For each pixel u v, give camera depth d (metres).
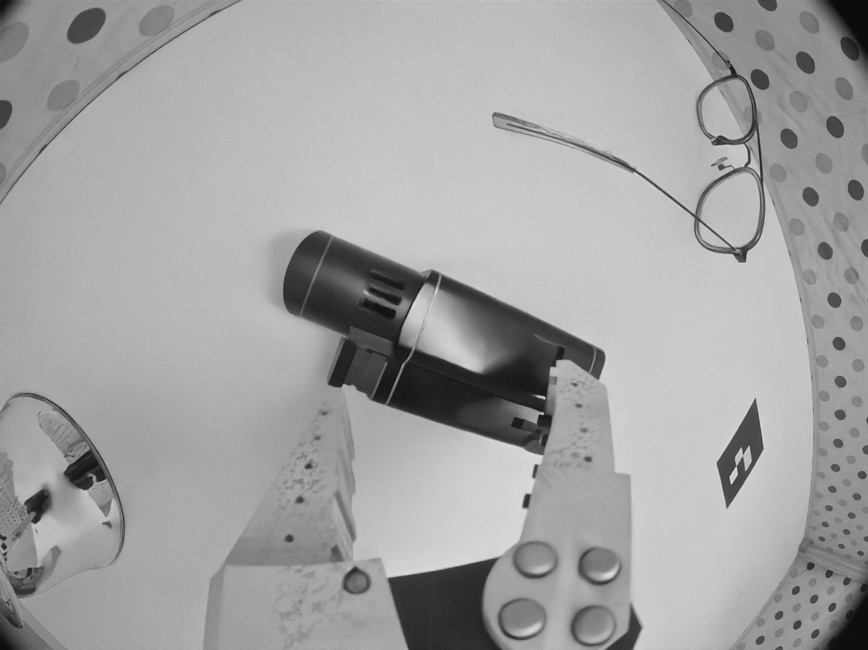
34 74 0.061
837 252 0.168
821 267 0.191
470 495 0.150
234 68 0.119
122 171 0.110
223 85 0.119
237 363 0.126
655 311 0.171
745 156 0.199
